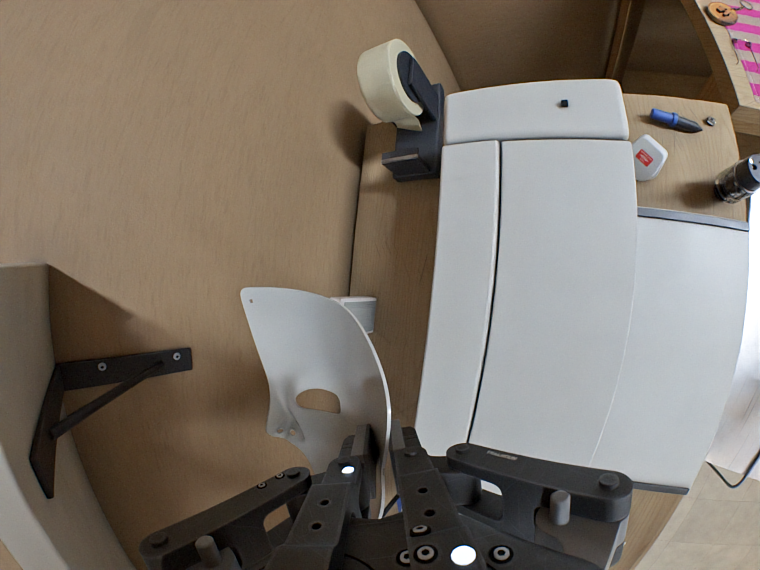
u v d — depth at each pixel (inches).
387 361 16.06
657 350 7.22
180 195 8.04
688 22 9.46
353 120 16.03
